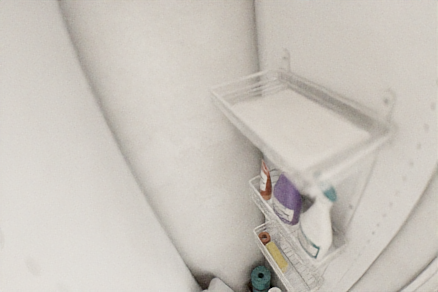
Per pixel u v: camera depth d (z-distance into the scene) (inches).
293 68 18.01
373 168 13.71
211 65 20.85
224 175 29.20
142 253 13.81
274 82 21.44
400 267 13.47
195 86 21.30
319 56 14.84
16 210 4.08
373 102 12.10
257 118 14.71
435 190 9.85
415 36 8.02
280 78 20.27
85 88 15.39
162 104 20.85
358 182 15.28
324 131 13.25
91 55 16.16
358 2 10.24
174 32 17.96
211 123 24.23
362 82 12.34
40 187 5.62
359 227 16.68
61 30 12.59
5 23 5.02
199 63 20.28
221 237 36.81
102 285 6.67
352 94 13.42
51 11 10.90
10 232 3.51
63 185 7.19
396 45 9.31
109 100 18.58
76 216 7.25
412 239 12.11
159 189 25.95
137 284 10.10
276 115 15.43
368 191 14.73
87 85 16.32
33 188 5.23
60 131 8.56
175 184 26.56
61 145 8.22
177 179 26.29
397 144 11.37
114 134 20.33
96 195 10.19
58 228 5.72
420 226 11.31
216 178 28.88
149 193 25.64
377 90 11.54
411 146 10.46
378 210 14.21
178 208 28.90
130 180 20.40
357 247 17.55
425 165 9.80
